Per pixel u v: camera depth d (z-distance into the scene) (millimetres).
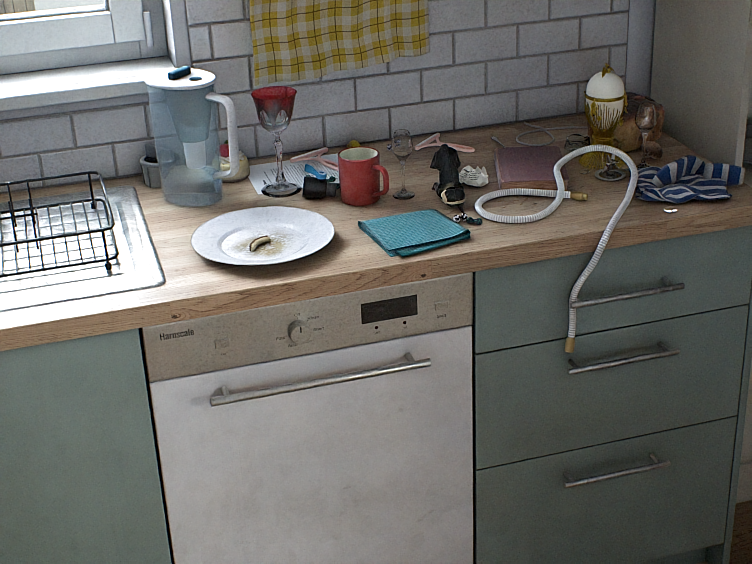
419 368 2252
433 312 2206
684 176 2390
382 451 2306
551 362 2333
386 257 2155
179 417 2150
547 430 2399
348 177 2344
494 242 2194
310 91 2603
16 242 2093
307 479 2283
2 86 2458
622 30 2755
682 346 2409
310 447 2255
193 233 2227
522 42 2697
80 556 2210
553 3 2680
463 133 2728
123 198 2452
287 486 2277
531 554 2522
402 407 2278
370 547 2393
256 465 2238
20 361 2020
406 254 2148
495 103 2739
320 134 2650
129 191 2482
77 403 2082
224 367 2130
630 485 2522
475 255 2167
